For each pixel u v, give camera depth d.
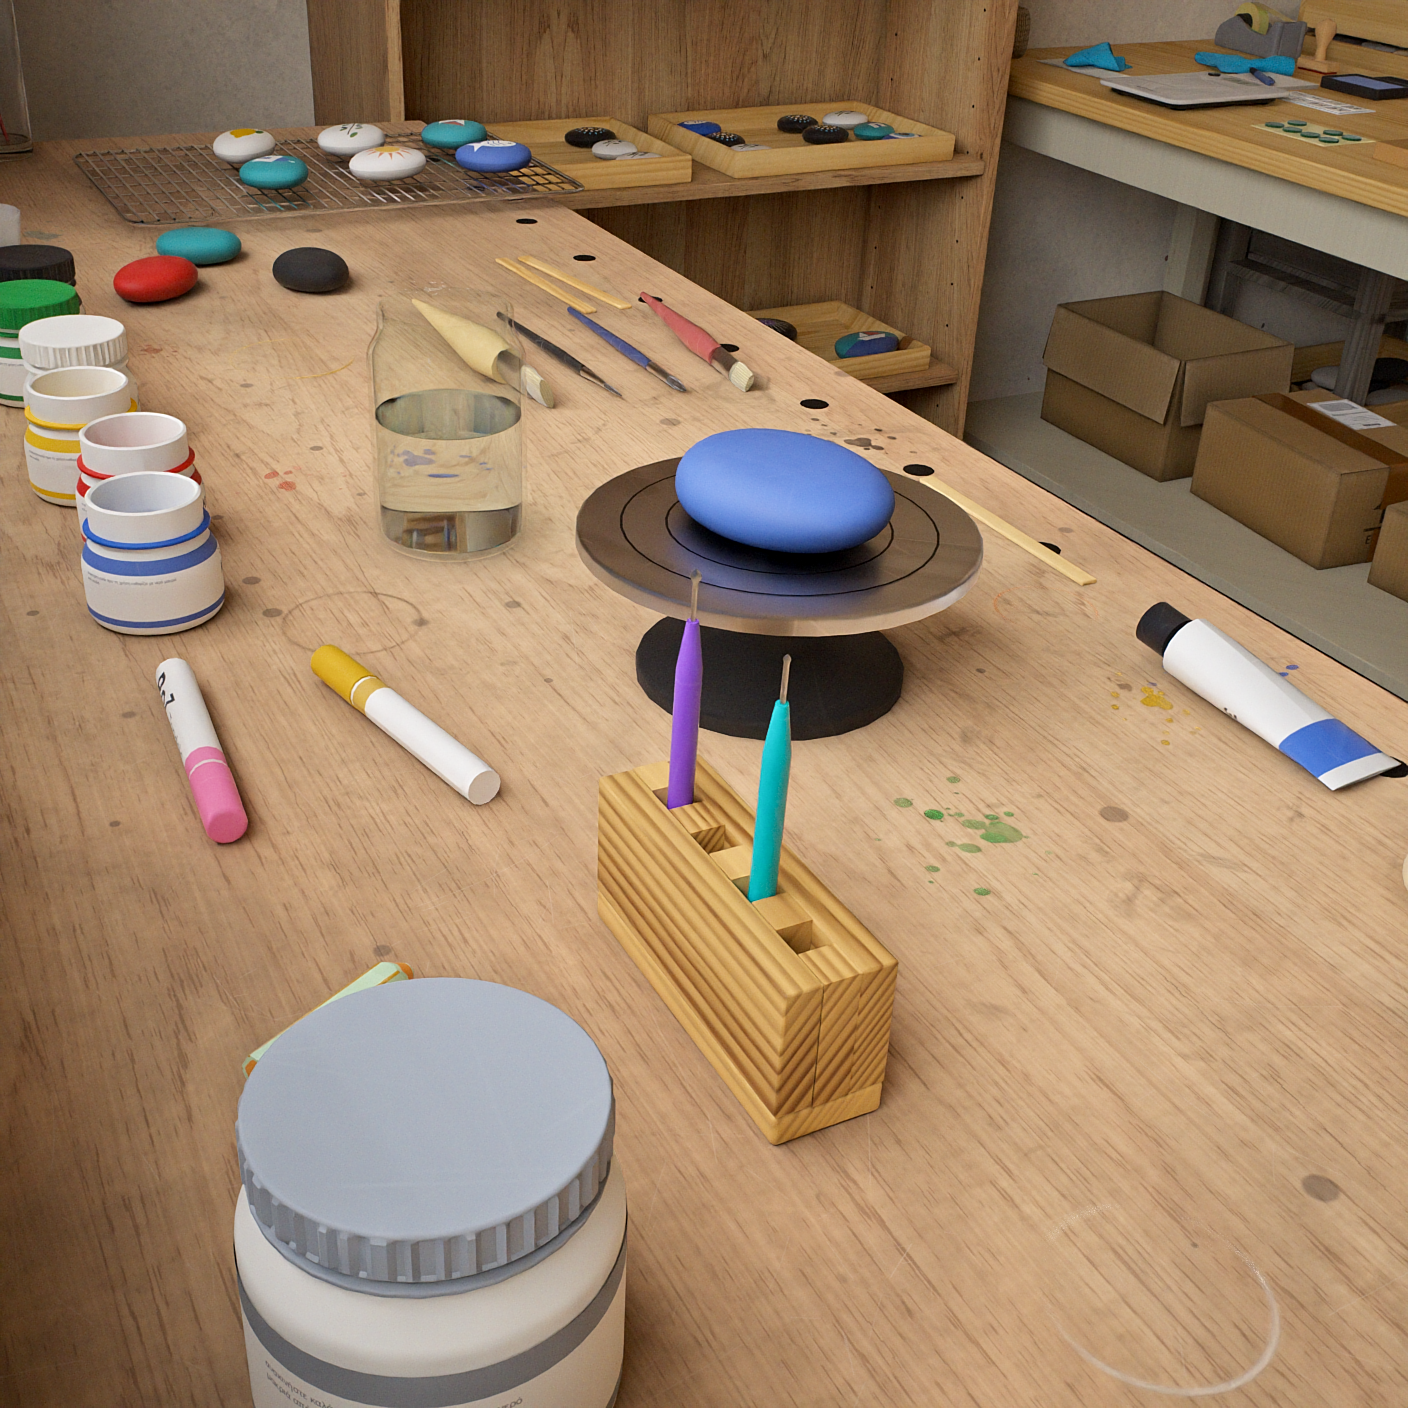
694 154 2.367
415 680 0.768
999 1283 0.483
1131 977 0.605
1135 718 0.765
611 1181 0.413
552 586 0.857
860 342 2.570
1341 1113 0.549
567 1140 0.387
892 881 0.649
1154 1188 0.517
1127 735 0.752
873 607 0.685
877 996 0.514
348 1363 0.377
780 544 0.708
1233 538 2.531
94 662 0.770
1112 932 0.627
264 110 2.254
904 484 0.798
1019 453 2.796
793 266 2.720
